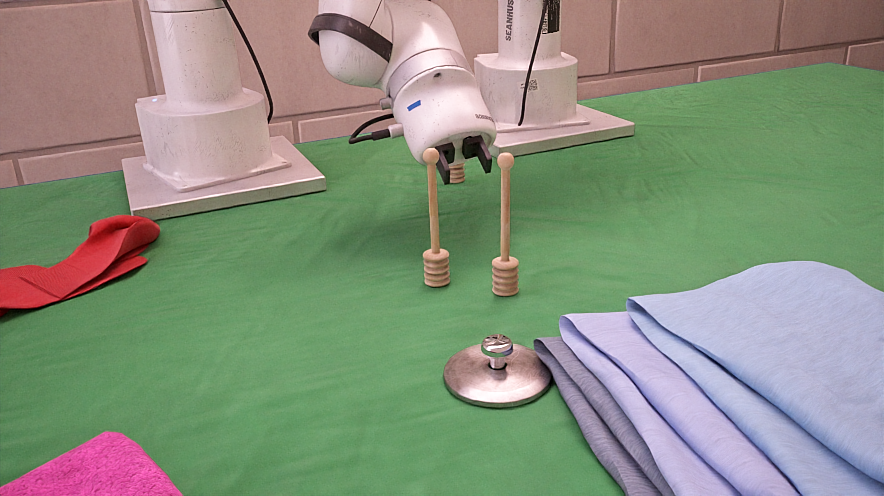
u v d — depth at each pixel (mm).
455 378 455
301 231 702
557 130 929
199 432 427
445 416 431
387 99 629
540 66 921
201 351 509
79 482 337
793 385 387
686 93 1161
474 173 840
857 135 915
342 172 864
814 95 1114
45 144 1194
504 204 540
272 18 1261
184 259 653
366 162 896
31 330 546
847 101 1072
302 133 1352
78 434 430
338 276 609
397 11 621
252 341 518
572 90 945
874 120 974
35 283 605
